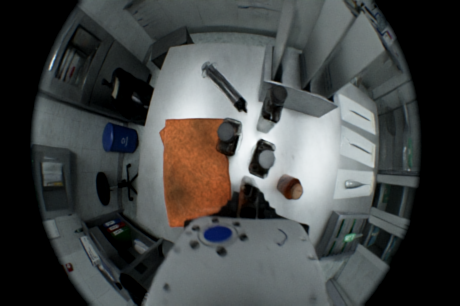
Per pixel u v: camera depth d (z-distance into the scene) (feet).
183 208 0.945
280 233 0.238
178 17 3.329
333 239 0.664
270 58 0.663
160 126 1.065
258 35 4.058
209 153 0.972
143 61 4.524
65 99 1.050
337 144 0.827
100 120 3.064
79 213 1.870
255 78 0.968
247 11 2.901
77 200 1.901
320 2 1.343
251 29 3.866
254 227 0.275
